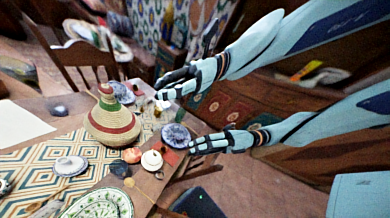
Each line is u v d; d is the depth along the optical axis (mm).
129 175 465
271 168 1871
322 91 1299
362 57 1391
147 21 2054
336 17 274
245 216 1293
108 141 425
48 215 345
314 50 1436
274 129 304
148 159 416
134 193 431
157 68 1957
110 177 442
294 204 1571
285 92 1380
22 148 432
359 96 244
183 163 933
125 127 434
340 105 255
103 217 355
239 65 303
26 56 1740
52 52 598
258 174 1725
